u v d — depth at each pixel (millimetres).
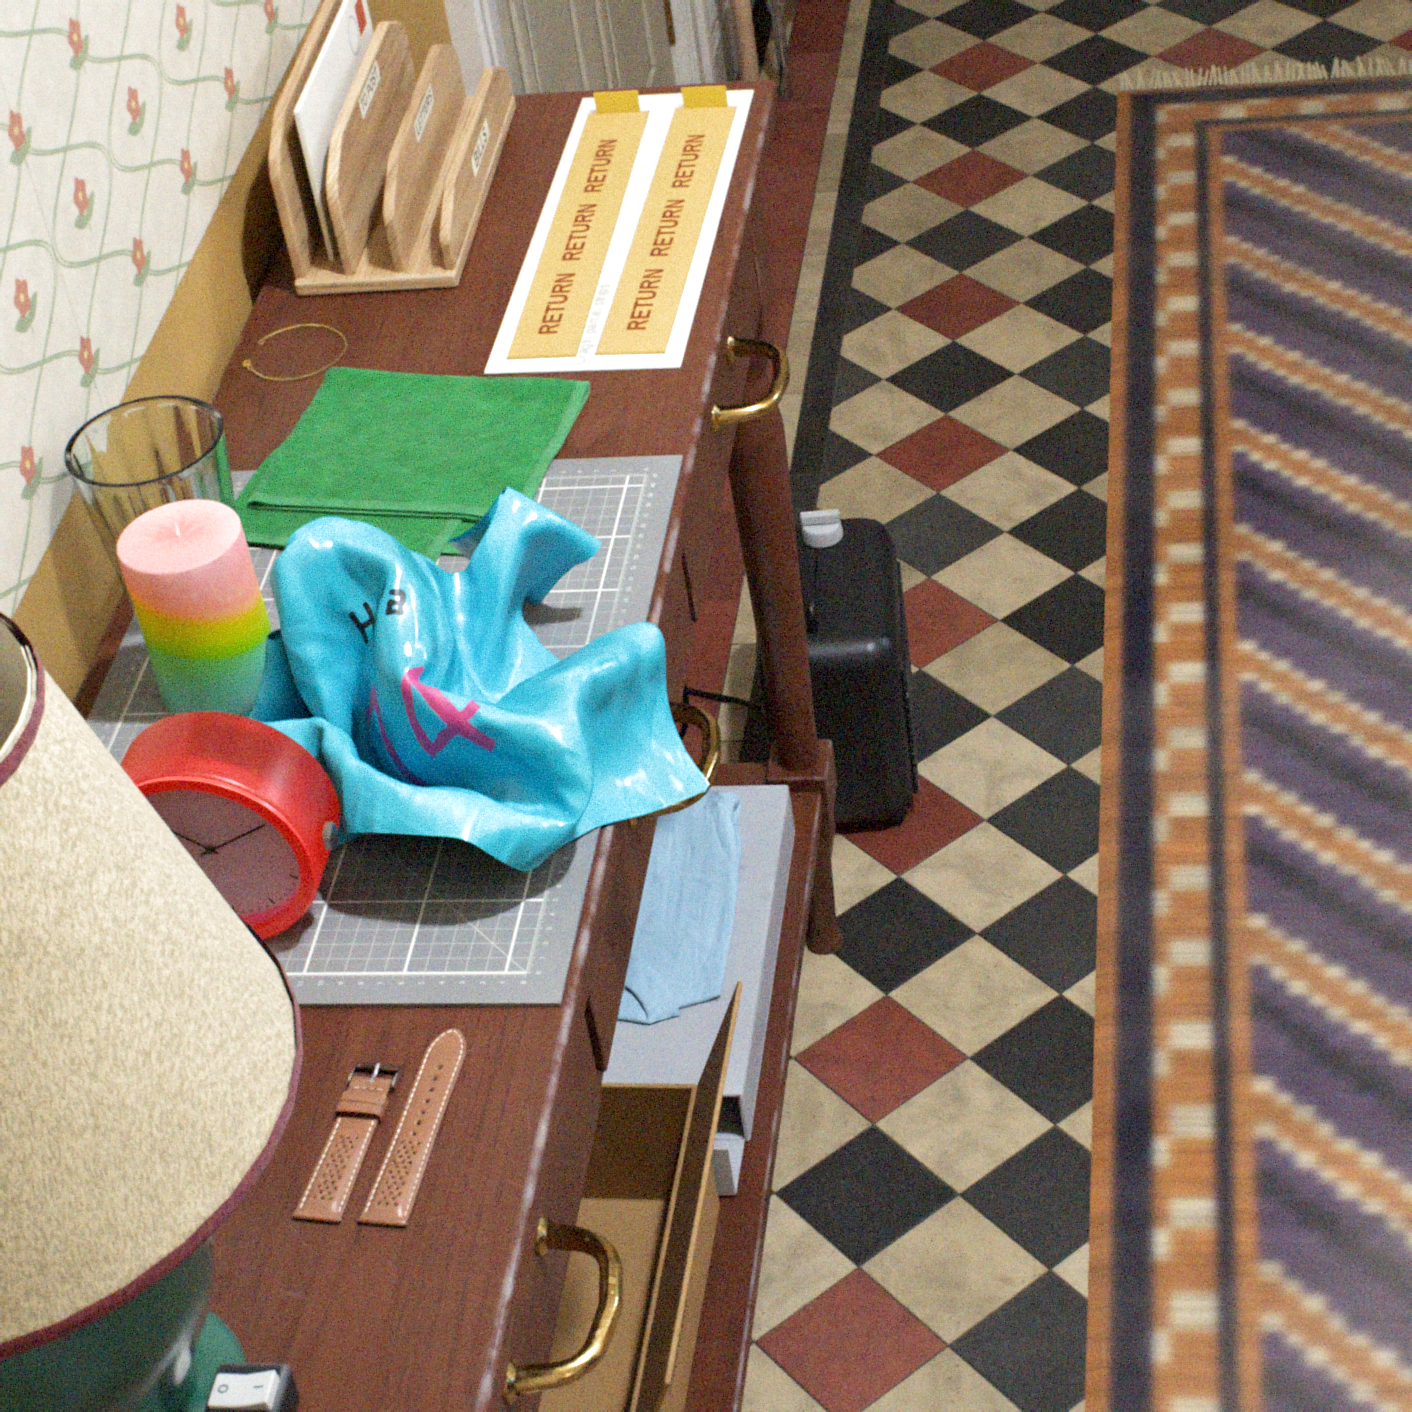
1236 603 2820
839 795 2589
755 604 2275
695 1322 1949
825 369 3254
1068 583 2887
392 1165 1265
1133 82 3693
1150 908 2502
